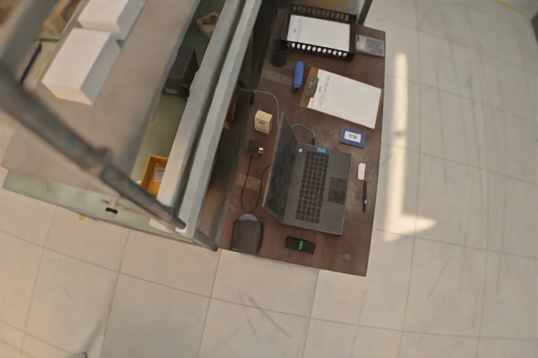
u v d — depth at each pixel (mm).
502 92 2306
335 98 1333
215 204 1750
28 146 526
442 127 2170
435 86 2275
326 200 1186
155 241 1874
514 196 2035
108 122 543
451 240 1929
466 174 2070
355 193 1219
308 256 1145
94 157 360
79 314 1720
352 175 1239
